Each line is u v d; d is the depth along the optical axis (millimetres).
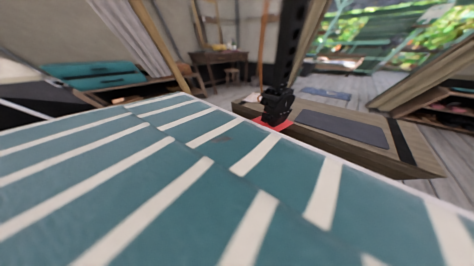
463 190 604
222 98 1707
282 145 260
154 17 1105
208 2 1252
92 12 861
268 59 1857
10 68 779
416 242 130
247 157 231
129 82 975
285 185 184
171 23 1223
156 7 1051
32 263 116
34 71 845
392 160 344
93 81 826
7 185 181
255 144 262
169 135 289
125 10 337
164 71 517
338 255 121
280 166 214
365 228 140
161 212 152
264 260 118
